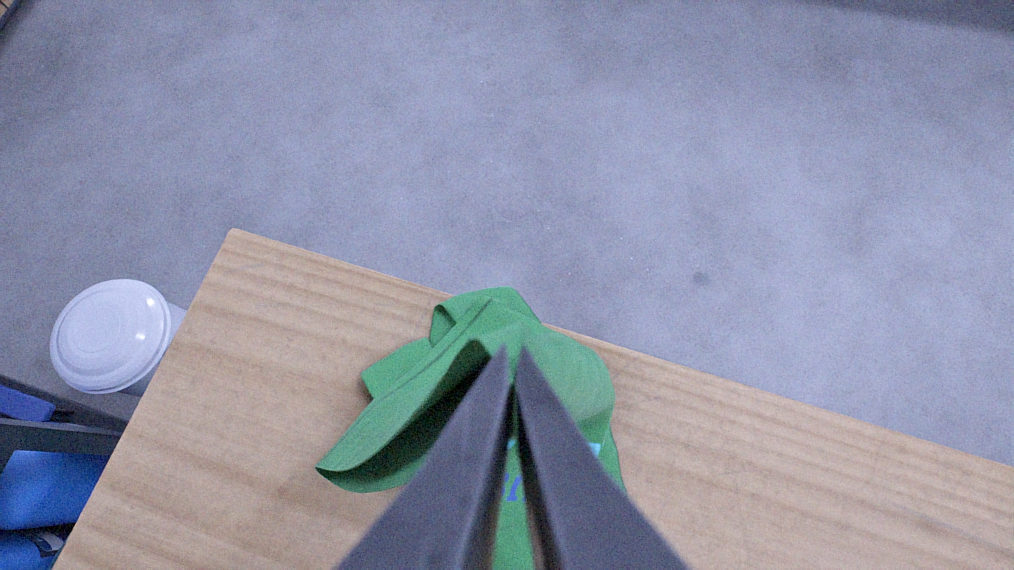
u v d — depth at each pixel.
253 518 0.317
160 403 0.339
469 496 0.078
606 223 1.352
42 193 1.418
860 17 1.528
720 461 0.320
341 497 0.319
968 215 1.335
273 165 1.427
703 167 1.394
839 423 0.325
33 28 1.590
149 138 1.463
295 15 1.581
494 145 1.429
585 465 0.084
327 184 1.406
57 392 1.255
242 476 0.324
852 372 1.224
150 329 0.948
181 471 0.326
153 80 1.522
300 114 1.474
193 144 1.453
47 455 0.877
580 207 1.367
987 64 1.469
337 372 0.342
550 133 1.436
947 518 0.308
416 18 1.566
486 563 0.093
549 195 1.380
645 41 1.521
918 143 1.400
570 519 0.075
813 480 0.316
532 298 1.297
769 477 0.317
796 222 1.340
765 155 1.400
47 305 1.322
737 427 0.326
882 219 1.337
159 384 0.343
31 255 1.364
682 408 0.330
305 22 1.572
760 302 1.280
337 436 0.330
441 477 0.082
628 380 0.336
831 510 0.311
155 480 0.325
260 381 0.342
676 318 1.273
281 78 1.513
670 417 0.329
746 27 1.527
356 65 1.520
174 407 0.338
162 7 1.602
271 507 0.319
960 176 1.368
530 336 0.130
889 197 1.355
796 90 1.459
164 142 1.458
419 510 0.076
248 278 0.364
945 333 1.246
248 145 1.448
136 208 1.398
